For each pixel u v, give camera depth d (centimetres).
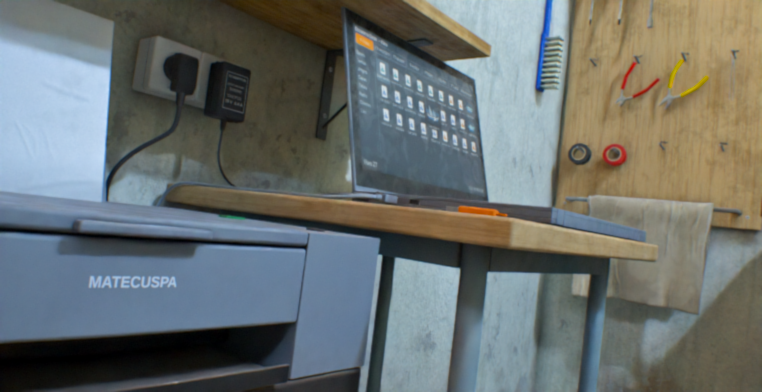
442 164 83.0
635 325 158.8
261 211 62.0
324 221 56.2
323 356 43.7
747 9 149.0
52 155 53.4
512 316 160.2
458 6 129.2
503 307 155.5
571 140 175.1
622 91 164.7
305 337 42.1
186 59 68.9
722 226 146.9
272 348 42.7
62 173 54.0
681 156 155.3
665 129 158.8
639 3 167.3
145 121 72.9
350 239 45.4
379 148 71.4
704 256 146.2
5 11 51.4
